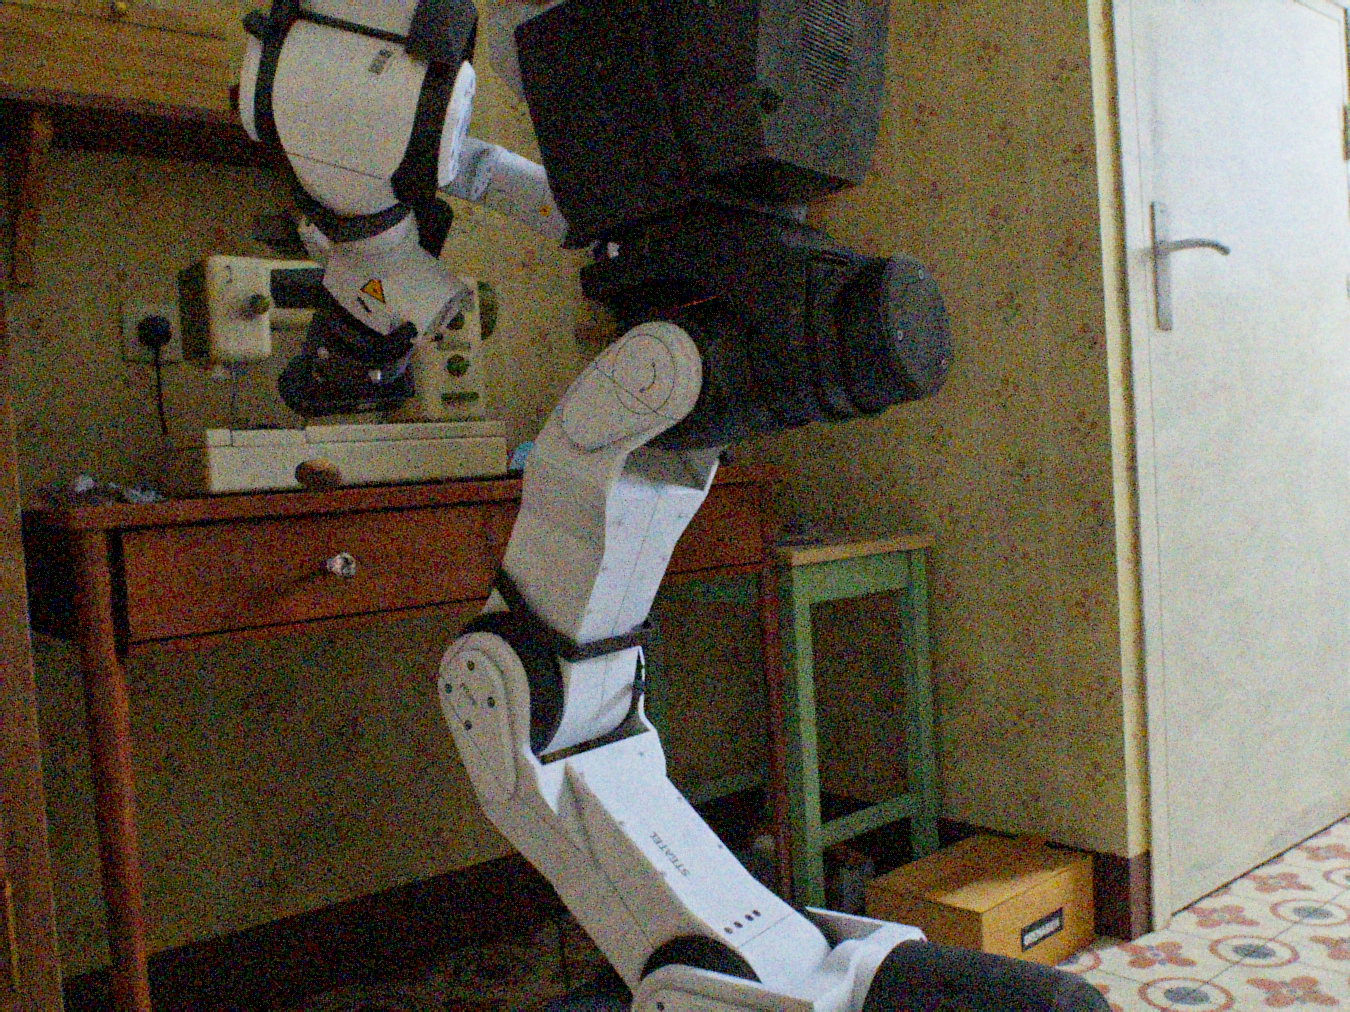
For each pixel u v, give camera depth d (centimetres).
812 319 94.3
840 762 229.2
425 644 196.1
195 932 172.4
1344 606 235.8
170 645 121.8
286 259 153.9
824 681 230.9
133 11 150.0
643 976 108.4
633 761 119.8
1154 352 190.9
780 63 94.3
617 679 119.9
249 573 126.7
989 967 94.7
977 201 197.7
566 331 214.0
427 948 195.6
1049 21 185.4
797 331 94.9
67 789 162.0
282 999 180.3
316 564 131.3
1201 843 199.3
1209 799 201.0
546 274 211.5
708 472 117.3
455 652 116.6
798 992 97.3
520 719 112.3
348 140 74.8
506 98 206.6
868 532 220.2
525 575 116.1
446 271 100.9
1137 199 188.2
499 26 102.7
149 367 169.4
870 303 92.4
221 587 124.8
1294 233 223.6
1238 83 210.5
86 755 163.6
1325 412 231.1
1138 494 186.0
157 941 169.1
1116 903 186.9
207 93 156.2
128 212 167.7
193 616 123.0
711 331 100.7
